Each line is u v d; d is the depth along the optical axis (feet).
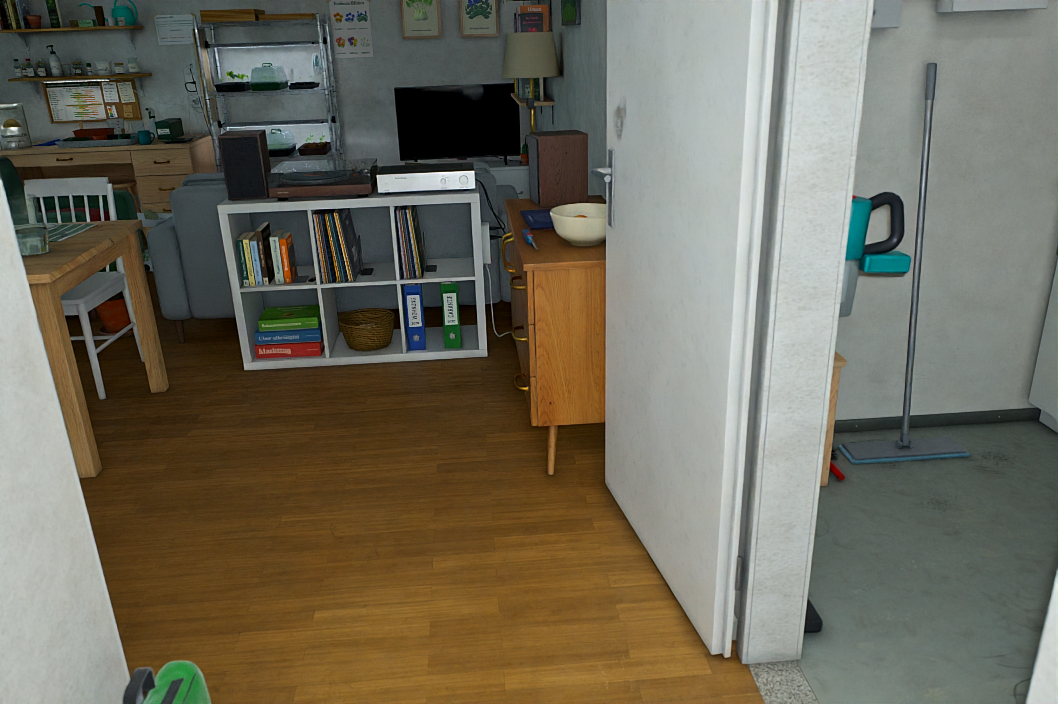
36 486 4.250
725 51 5.238
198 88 19.975
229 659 6.732
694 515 6.607
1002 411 10.172
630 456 8.095
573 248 8.886
